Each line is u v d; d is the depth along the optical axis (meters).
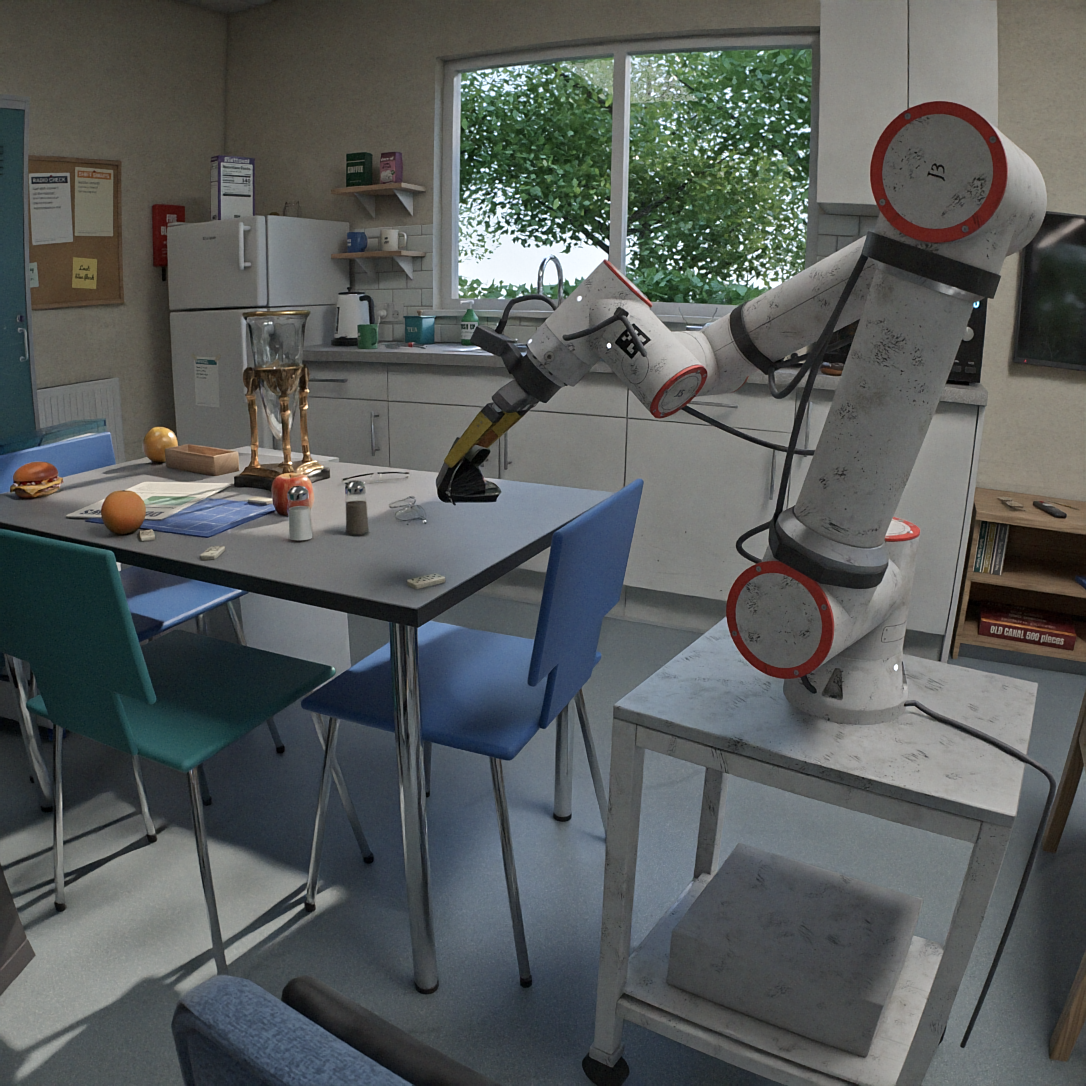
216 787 1.904
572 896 1.592
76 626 1.116
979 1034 1.199
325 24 3.399
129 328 3.512
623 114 3.080
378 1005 1.298
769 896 1.125
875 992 0.936
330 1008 0.263
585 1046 1.230
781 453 2.564
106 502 1.300
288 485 1.435
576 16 2.967
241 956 1.381
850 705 0.907
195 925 1.446
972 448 2.321
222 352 3.315
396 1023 1.262
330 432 3.248
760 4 2.689
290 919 1.488
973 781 0.789
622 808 0.987
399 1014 1.282
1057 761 2.036
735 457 2.628
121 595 1.047
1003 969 1.340
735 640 0.835
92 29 2.920
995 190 0.572
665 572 2.830
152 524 1.385
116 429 3.486
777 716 0.931
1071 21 2.266
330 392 3.198
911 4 2.221
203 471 1.794
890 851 1.712
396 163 3.317
